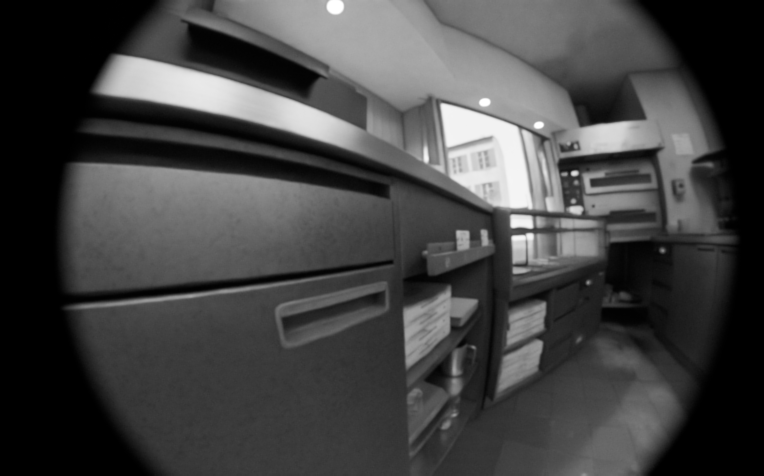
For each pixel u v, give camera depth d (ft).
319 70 0.537
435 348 1.573
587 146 3.767
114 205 0.187
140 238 0.241
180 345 0.289
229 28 0.272
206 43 0.280
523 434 1.879
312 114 0.548
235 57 0.364
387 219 0.941
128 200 0.214
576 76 3.663
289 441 0.452
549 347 2.738
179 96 0.240
